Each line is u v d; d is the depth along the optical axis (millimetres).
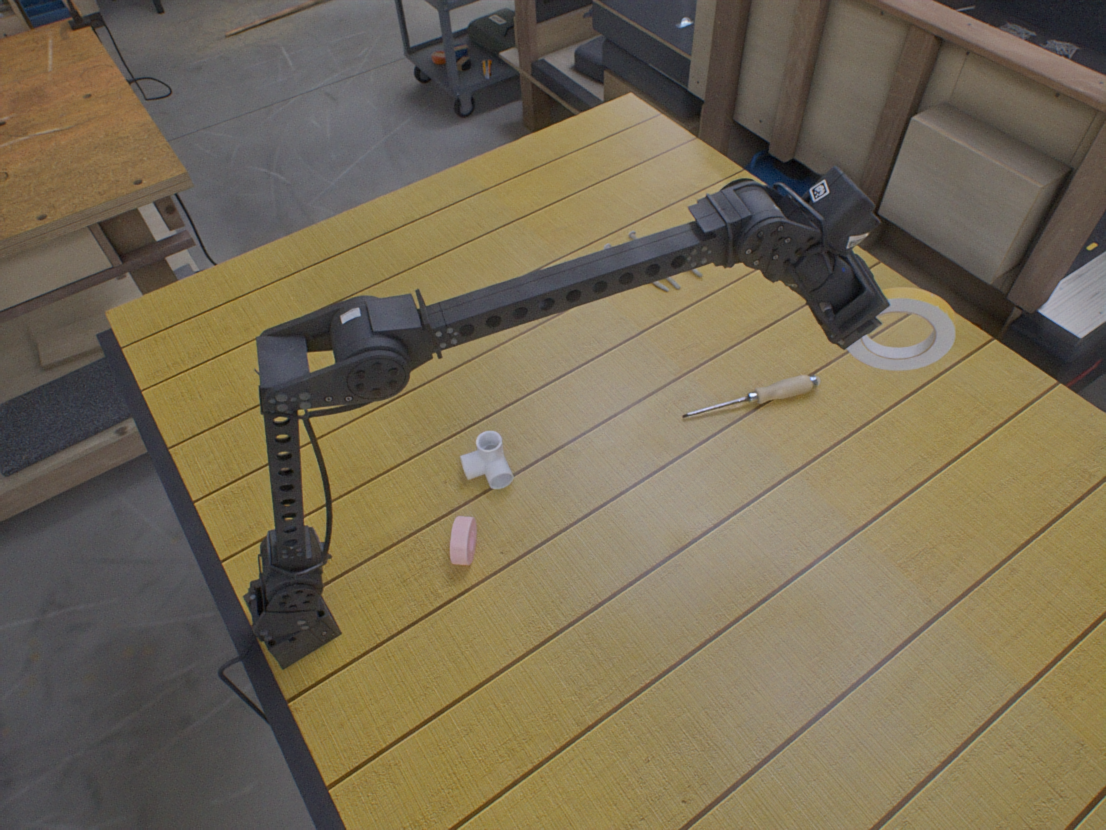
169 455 1310
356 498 1240
